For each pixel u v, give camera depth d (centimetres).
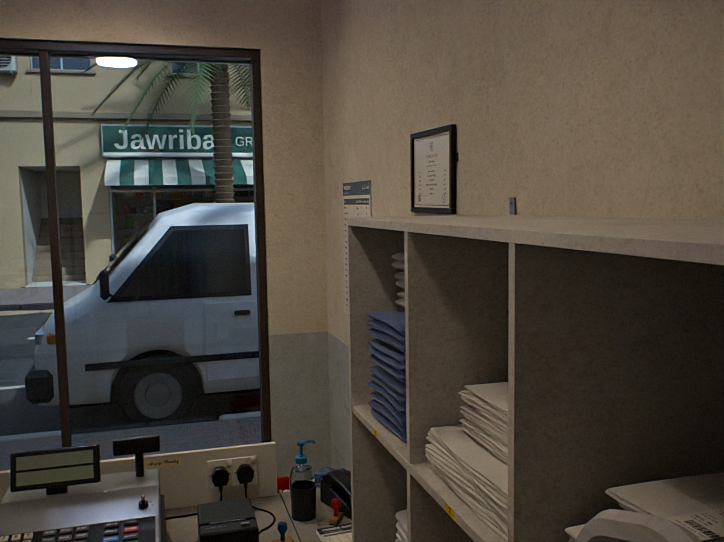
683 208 112.2
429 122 213.5
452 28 194.4
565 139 143.4
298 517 207.9
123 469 212.9
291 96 340.9
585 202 137.7
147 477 192.9
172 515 213.4
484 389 116.9
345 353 323.5
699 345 93.9
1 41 306.8
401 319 139.6
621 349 90.7
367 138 275.9
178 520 209.9
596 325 89.3
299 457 221.4
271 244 344.6
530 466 88.5
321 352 356.3
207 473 216.6
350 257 158.9
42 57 312.6
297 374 353.9
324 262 352.6
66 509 179.0
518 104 161.2
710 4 105.0
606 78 129.7
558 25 144.1
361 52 278.8
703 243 55.3
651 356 92.0
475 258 125.6
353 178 297.8
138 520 174.8
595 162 134.0
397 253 152.4
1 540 165.6
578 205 140.0
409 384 124.3
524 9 156.8
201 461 219.1
